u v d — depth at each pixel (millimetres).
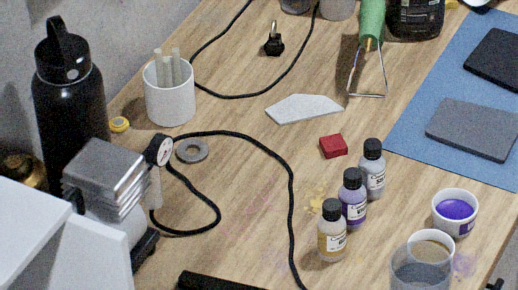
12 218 1281
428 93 1979
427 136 1909
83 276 1342
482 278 1718
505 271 2019
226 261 1740
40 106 1704
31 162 1676
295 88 1991
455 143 1890
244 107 1960
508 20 2107
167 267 1732
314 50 2056
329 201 1698
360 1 2146
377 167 1814
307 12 2125
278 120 1931
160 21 2073
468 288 1705
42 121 1722
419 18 2038
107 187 1629
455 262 1738
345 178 1731
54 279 1370
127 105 1963
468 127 1913
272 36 2019
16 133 1791
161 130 1923
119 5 1945
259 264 1736
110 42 1951
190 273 1705
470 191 1833
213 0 2148
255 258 1744
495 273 1951
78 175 1643
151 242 1729
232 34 2084
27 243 1257
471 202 1784
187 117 1929
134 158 1664
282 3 2132
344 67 2026
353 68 1957
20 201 1298
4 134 1765
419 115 1944
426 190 1835
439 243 1738
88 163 1657
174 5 2101
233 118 1942
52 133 1724
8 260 1241
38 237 1263
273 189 1836
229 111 1953
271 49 2032
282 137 1913
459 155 1882
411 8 2026
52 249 1338
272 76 2011
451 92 1981
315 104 1957
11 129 1777
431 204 1815
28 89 1787
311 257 1745
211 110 1955
